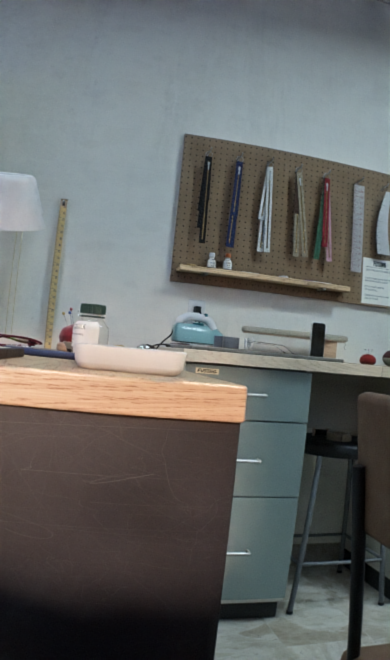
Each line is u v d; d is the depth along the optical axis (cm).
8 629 44.8
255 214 242.1
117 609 46.9
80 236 229.1
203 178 232.9
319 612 195.7
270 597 184.2
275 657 159.8
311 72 250.2
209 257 234.2
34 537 45.4
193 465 48.3
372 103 257.1
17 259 223.8
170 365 52.3
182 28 236.8
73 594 46.1
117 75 231.0
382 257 255.3
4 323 223.0
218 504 48.8
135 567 47.3
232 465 49.0
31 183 115.0
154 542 47.6
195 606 48.4
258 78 244.5
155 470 47.6
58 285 227.5
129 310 233.7
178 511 48.0
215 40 240.1
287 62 247.6
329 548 252.9
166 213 236.4
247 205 241.3
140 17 232.5
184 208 235.6
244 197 241.0
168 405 46.5
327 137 251.8
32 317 225.4
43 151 225.1
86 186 229.2
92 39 228.2
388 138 258.9
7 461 45.0
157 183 235.5
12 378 43.9
